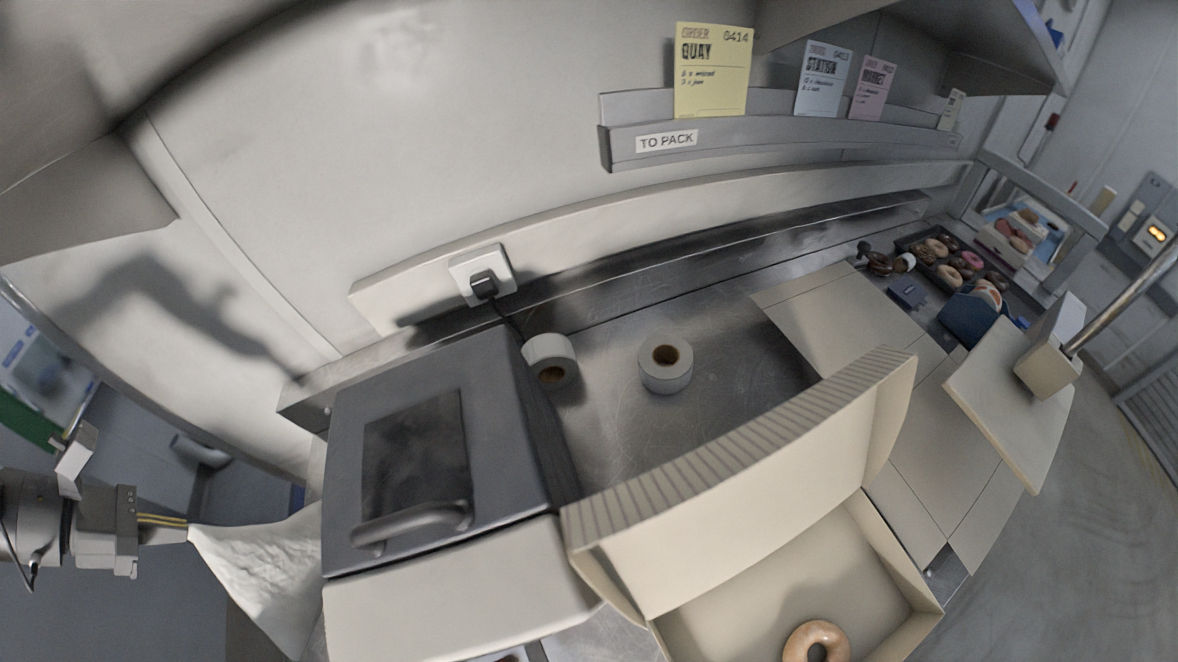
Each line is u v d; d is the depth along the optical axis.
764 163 0.581
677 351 0.507
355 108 0.229
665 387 0.492
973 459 0.367
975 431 0.397
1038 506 0.973
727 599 0.318
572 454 0.446
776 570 0.337
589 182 0.463
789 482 0.268
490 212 0.420
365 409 0.252
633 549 0.217
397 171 0.309
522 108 0.336
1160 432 0.863
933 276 0.707
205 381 0.270
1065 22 0.482
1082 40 0.605
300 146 0.215
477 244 0.409
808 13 0.276
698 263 0.618
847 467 0.310
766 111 0.362
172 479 0.634
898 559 0.298
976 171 0.850
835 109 0.393
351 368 0.416
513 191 0.415
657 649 0.282
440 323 0.482
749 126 0.350
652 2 0.293
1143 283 0.121
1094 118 0.926
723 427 0.476
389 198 0.325
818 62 0.322
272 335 0.326
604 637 0.290
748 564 0.292
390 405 0.258
